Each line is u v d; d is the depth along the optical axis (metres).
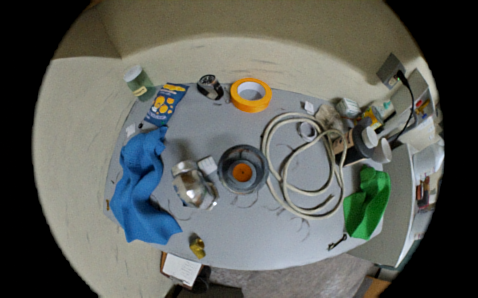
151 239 0.194
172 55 0.268
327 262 0.726
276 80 0.337
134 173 0.205
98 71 0.158
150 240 0.192
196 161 0.275
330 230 0.207
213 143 0.292
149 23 0.153
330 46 0.183
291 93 0.361
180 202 0.238
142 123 0.316
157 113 0.305
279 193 0.249
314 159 0.278
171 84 0.337
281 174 0.265
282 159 0.279
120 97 0.290
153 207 0.229
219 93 0.302
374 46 0.106
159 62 0.285
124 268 0.182
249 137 0.299
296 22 0.159
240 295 0.554
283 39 0.209
